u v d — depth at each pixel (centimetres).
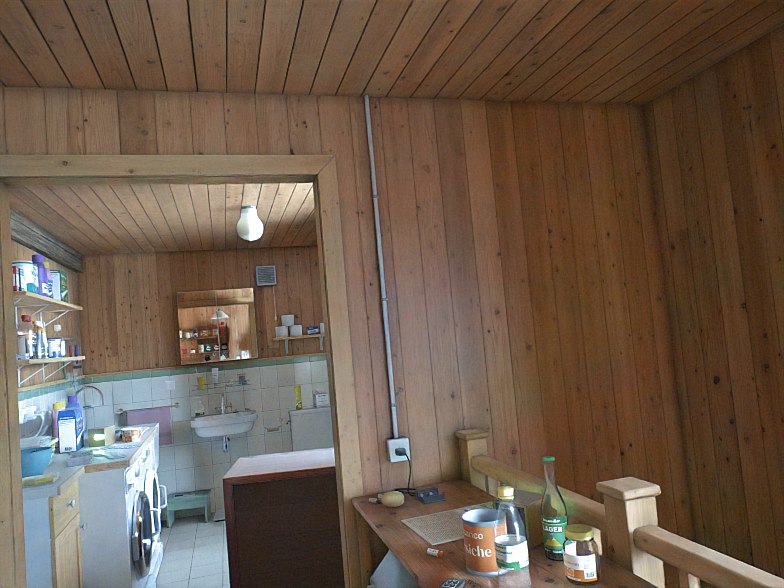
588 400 233.2
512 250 229.8
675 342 244.4
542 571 129.6
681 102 232.9
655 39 193.0
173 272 517.0
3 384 177.4
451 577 128.0
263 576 289.3
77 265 477.7
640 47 197.9
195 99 201.8
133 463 321.0
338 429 203.7
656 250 248.3
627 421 237.2
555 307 232.9
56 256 418.0
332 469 294.9
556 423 228.5
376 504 191.7
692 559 110.2
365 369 209.7
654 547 119.8
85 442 361.3
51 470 281.2
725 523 225.7
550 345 230.8
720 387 223.7
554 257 234.7
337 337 206.4
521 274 230.0
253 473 294.3
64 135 189.5
